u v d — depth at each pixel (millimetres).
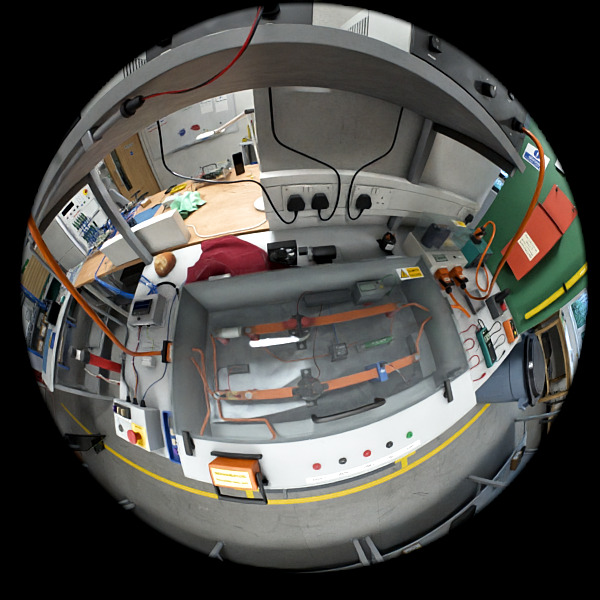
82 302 85
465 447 547
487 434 523
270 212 485
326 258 501
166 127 1321
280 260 474
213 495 449
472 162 333
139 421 188
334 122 298
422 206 516
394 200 493
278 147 349
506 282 448
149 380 303
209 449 156
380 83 96
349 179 419
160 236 505
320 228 618
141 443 154
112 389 724
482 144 132
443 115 121
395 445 164
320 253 488
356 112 269
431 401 197
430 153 353
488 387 635
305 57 53
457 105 54
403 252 571
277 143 338
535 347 329
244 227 620
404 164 408
